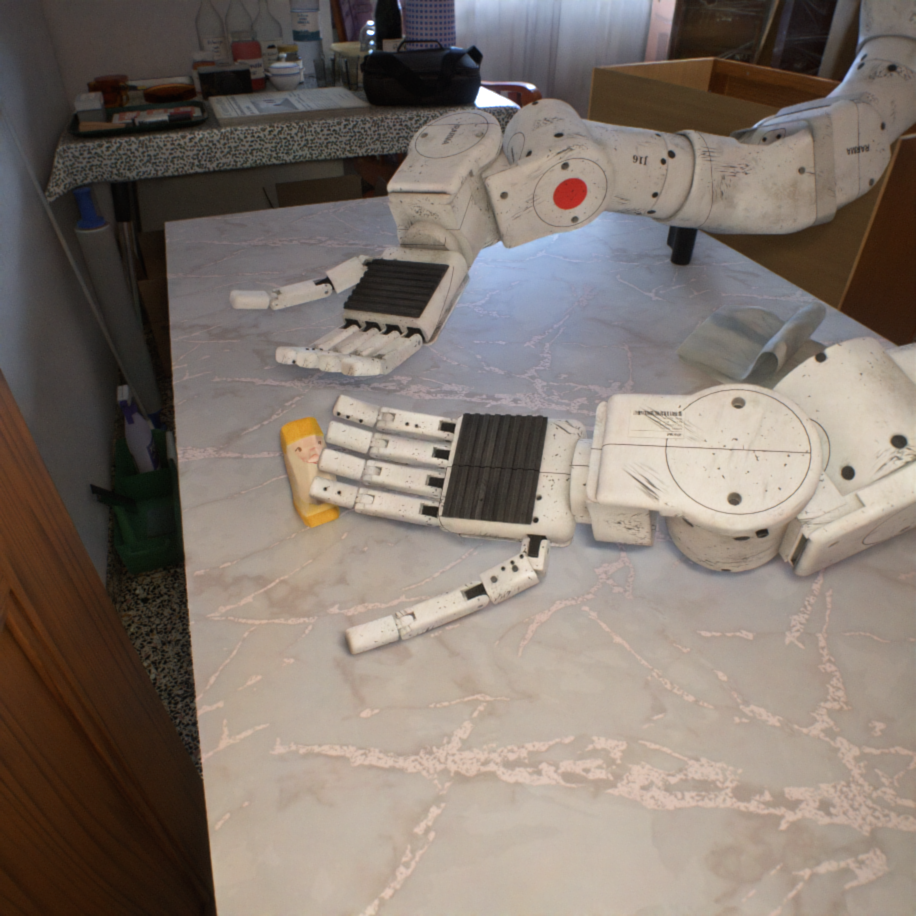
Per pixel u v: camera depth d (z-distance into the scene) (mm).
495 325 764
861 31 664
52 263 1439
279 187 2185
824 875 320
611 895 315
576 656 422
